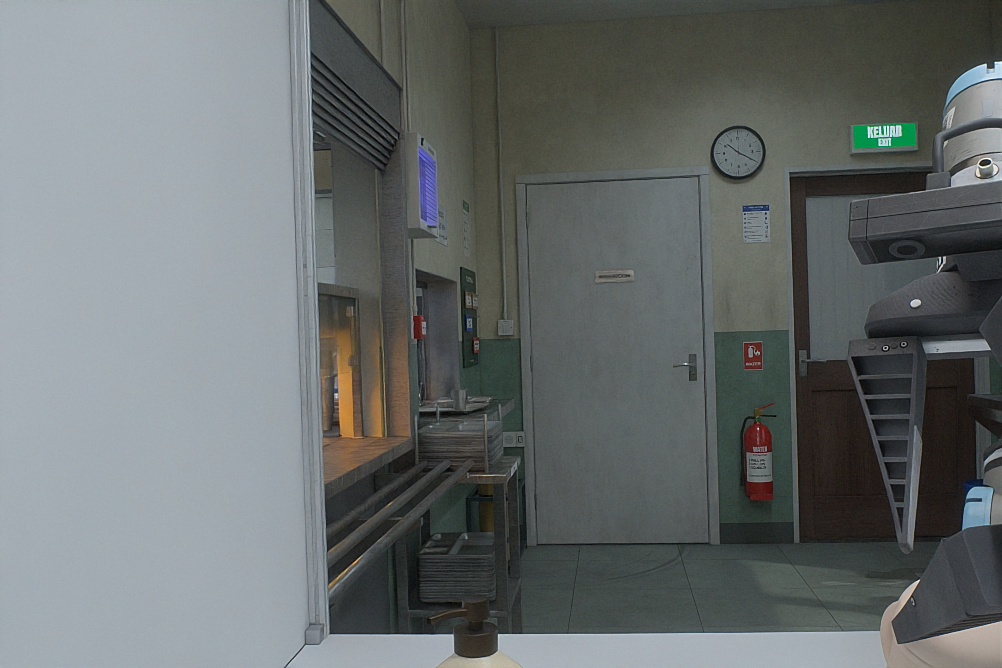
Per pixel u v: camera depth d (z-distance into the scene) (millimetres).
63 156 597
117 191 667
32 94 564
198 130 814
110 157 658
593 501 5227
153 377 716
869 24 5015
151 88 725
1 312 528
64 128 599
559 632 3720
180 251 771
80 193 617
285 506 1019
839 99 5040
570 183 5218
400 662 1003
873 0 4969
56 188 588
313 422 1085
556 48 5215
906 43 4994
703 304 5140
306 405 1086
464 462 2948
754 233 5099
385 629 2982
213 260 840
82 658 600
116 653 644
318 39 2161
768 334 5101
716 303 5132
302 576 1071
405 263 2967
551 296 5239
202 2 830
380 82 2753
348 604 2583
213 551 819
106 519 638
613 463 5211
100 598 626
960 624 328
